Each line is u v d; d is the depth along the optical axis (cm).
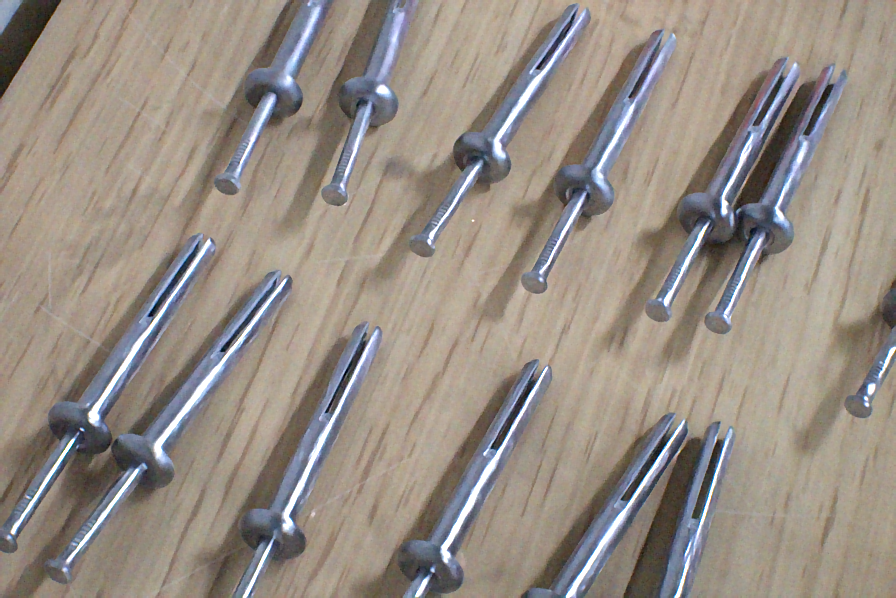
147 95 45.2
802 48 47.2
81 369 41.1
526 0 47.6
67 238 42.9
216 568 38.8
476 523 39.7
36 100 44.9
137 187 43.8
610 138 44.2
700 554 38.9
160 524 39.2
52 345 41.4
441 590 38.3
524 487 40.2
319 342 41.8
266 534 38.2
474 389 41.4
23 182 43.6
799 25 47.6
